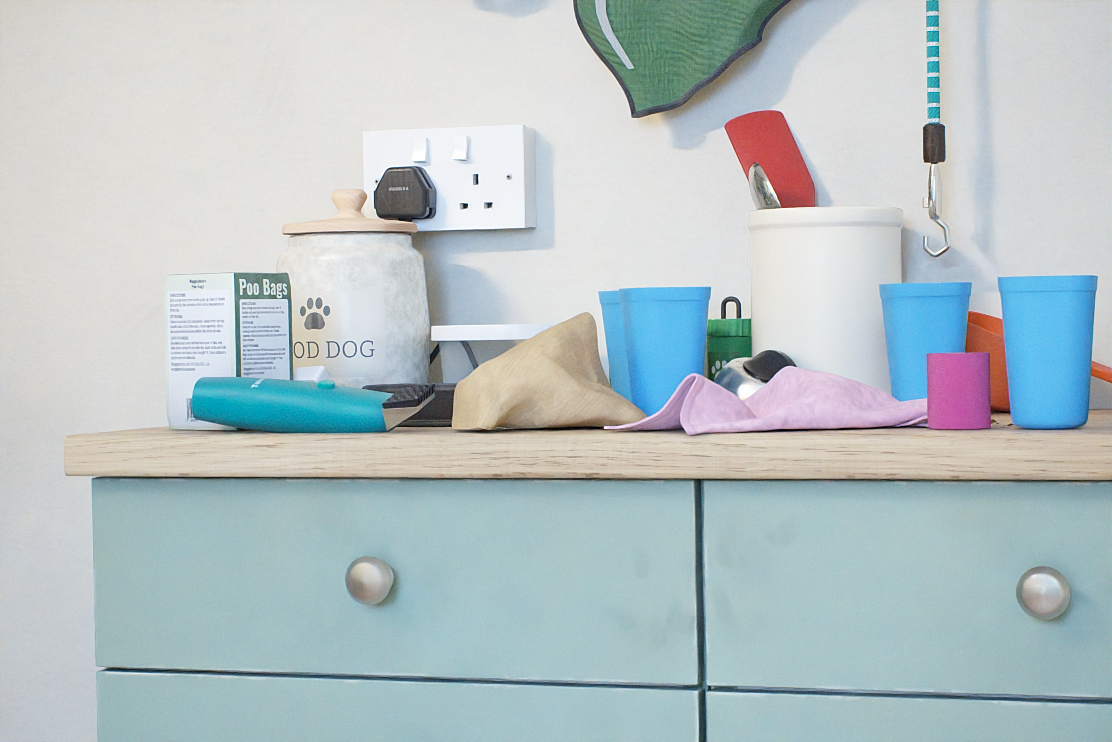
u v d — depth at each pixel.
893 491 1.662
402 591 1.779
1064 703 1.629
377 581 1.751
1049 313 1.638
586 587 1.734
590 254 2.141
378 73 2.201
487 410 1.747
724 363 2.037
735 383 1.887
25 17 2.315
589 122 2.139
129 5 2.279
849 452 1.648
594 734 1.735
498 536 1.754
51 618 2.323
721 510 1.701
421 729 1.777
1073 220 2.007
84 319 2.303
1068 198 2.008
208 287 1.874
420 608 1.775
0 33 2.324
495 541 1.755
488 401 1.751
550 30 2.148
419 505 1.773
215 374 1.872
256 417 1.817
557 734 1.744
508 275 2.166
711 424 1.682
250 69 2.242
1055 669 1.630
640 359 1.857
